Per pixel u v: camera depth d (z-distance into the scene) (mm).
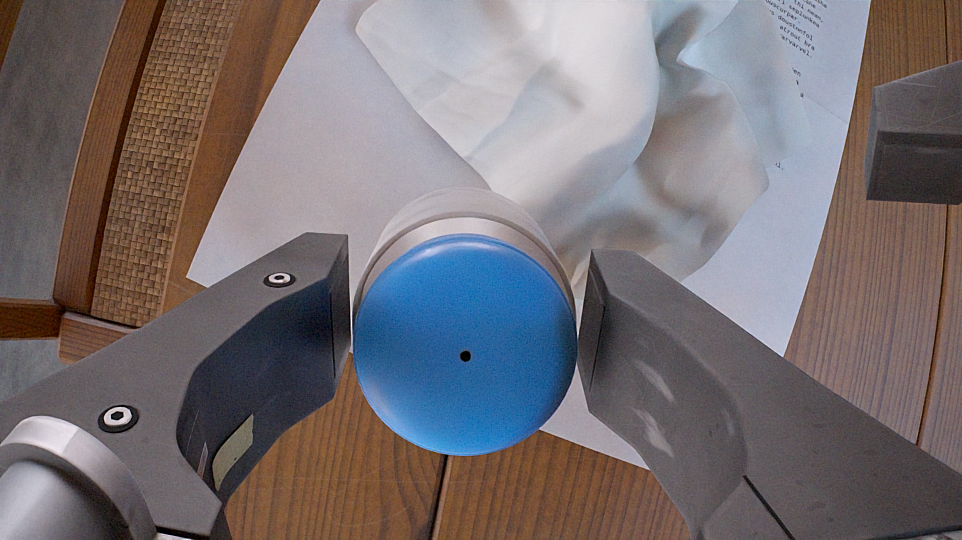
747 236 262
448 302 101
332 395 114
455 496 241
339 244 118
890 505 59
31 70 907
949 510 57
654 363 100
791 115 253
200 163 233
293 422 107
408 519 238
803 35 273
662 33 230
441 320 101
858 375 269
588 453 249
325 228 238
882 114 86
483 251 102
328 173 239
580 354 127
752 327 261
